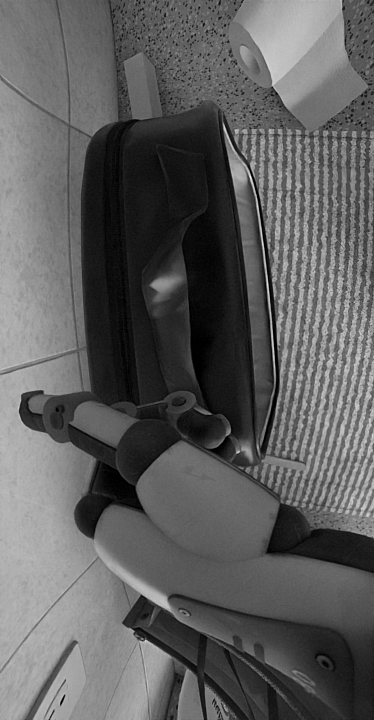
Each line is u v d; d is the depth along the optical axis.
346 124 0.270
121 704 0.375
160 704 0.501
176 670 0.562
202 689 0.252
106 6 0.329
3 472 0.233
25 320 0.261
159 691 0.496
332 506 0.358
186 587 0.061
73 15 0.278
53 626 0.260
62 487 0.300
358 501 0.343
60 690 0.261
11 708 0.223
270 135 0.299
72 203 0.306
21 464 0.252
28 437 0.263
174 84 0.325
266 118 0.299
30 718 0.237
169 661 0.541
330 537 0.061
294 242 0.319
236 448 0.114
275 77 0.257
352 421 0.332
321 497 0.361
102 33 0.320
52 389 0.294
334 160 0.281
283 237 0.322
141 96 0.308
